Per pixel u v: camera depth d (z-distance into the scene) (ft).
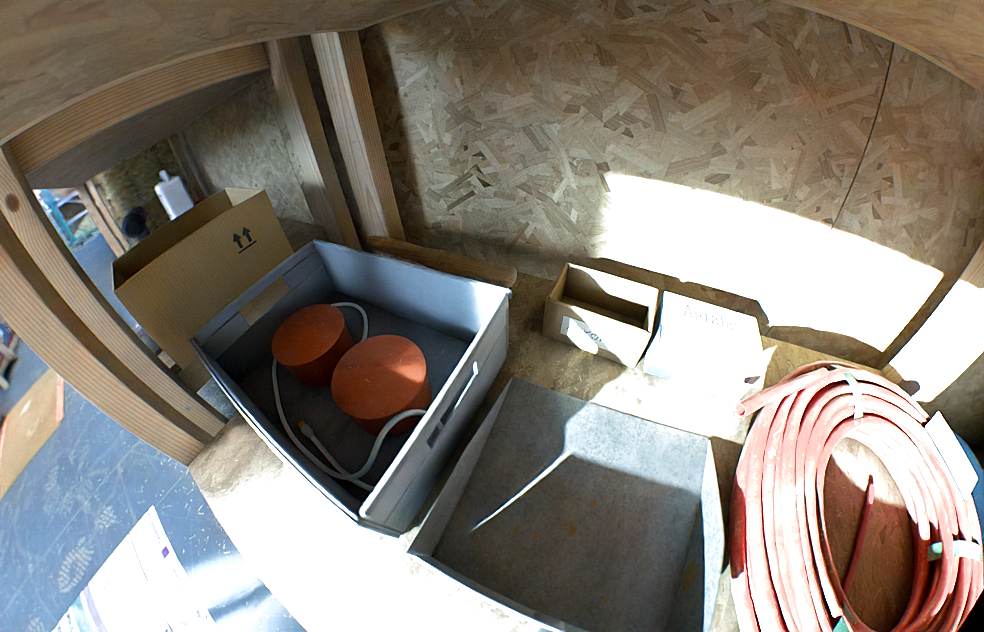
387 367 1.065
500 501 0.833
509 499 0.834
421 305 1.370
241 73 1.400
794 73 0.568
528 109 1.283
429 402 1.126
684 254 1.281
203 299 1.481
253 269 1.757
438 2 0.962
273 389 1.258
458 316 1.272
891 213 0.502
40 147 0.576
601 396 1.069
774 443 0.587
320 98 1.854
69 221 12.343
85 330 0.650
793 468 0.477
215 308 1.562
